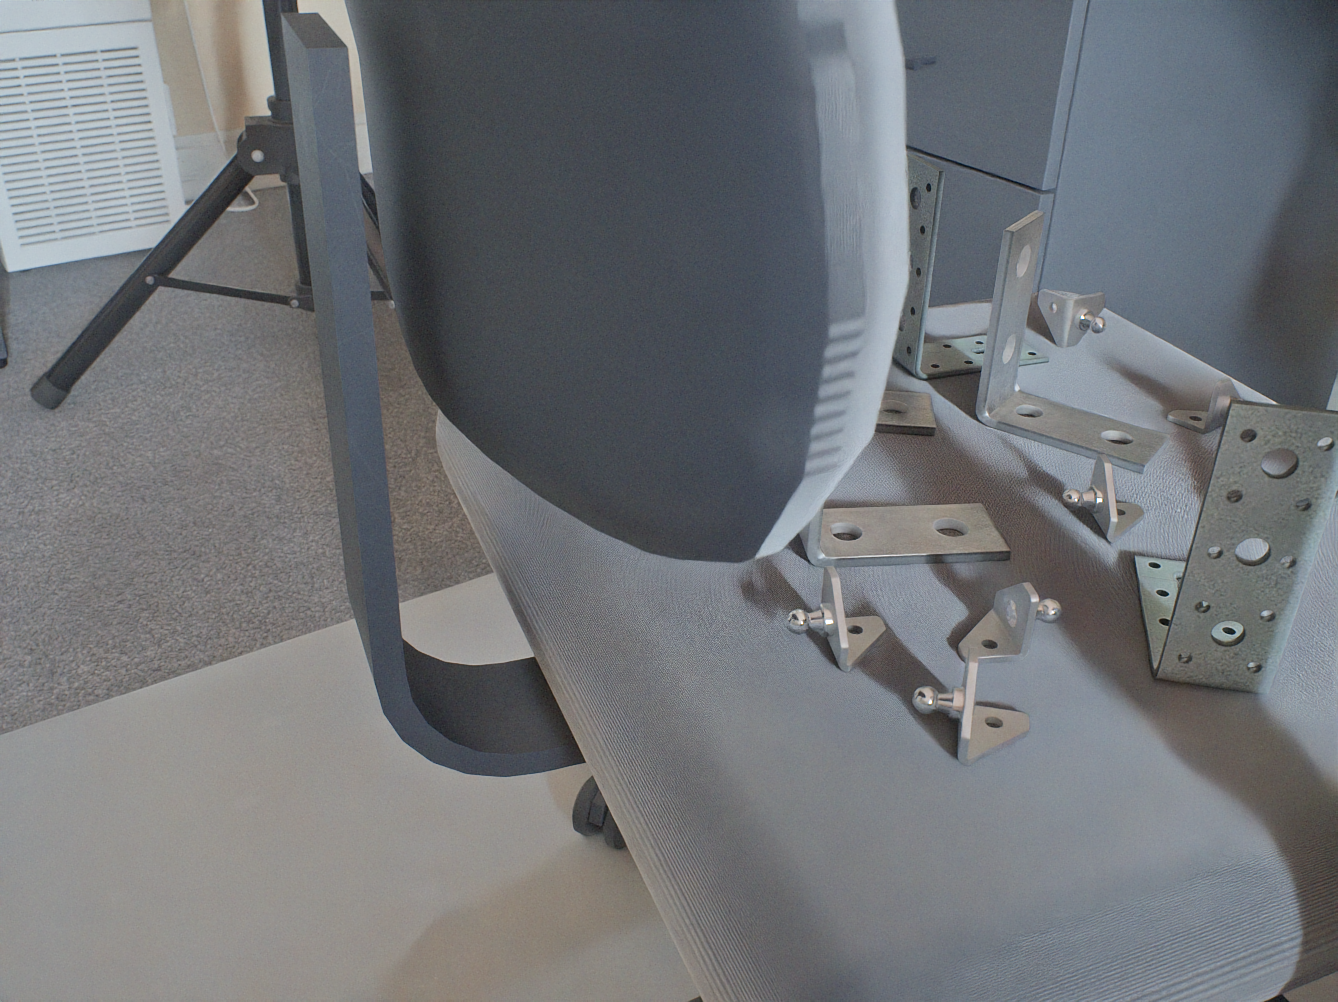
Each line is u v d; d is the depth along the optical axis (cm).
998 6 110.9
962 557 53.8
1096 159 114.5
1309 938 39.9
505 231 32.1
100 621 122.1
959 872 38.8
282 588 127.5
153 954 88.0
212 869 94.9
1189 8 112.5
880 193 24.0
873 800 41.4
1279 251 139.4
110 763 104.8
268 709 111.2
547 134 27.8
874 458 62.1
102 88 197.5
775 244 23.8
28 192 198.1
